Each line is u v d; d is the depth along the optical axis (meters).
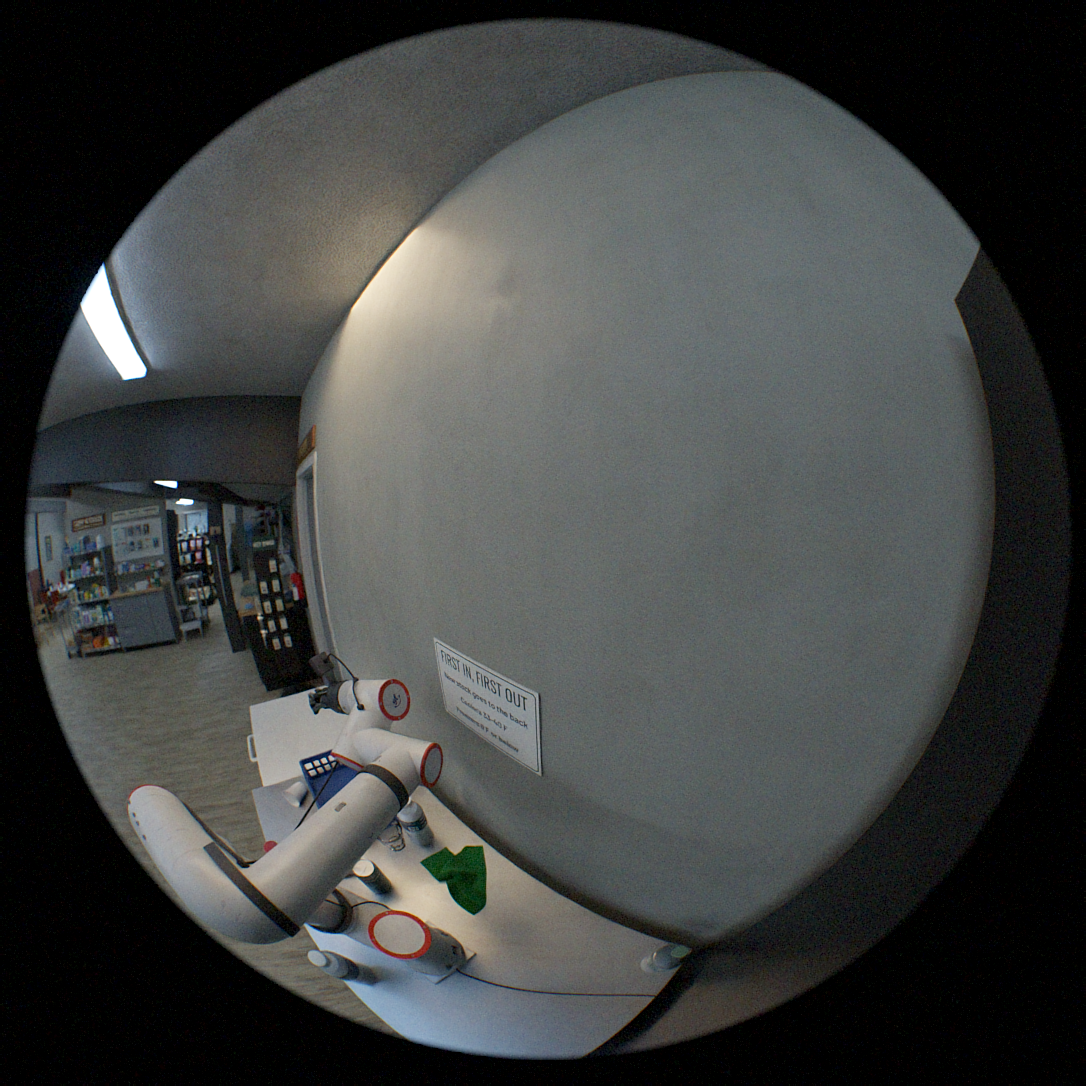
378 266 0.788
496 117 0.241
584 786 0.414
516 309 0.395
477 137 0.305
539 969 0.201
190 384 0.995
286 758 0.762
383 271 0.756
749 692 0.258
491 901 0.400
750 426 0.239
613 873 0.393
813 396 0.195
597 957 0.230
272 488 2.967
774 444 0.227
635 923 0.362
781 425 0.220
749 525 0.252
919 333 0.099
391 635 0.822
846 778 0.170
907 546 0.152
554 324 0.358
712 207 0.192
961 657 0.097
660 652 0.321
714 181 0.173
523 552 0.436
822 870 0.144
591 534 0.363
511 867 0.516
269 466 1.816
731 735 0.269
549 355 0.370
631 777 0.356
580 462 0.361
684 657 0.303
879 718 0.159
